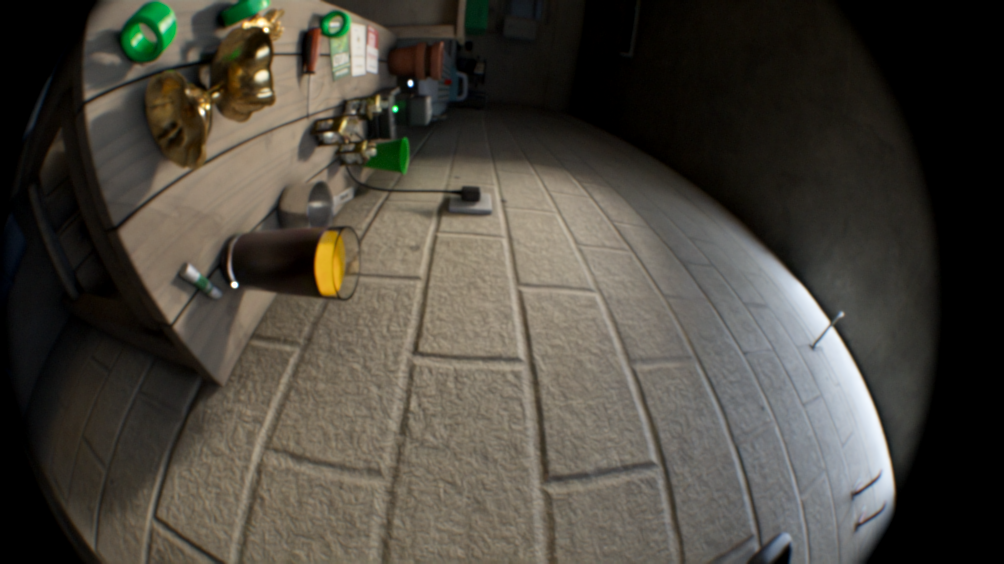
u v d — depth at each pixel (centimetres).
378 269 38.7
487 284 38.0
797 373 27.2
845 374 24.8
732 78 68.3
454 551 15.5
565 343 31.3
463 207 52.5
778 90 45.3
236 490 15.3
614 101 187.6
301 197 30.4
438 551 15.4
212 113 15.5
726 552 11.9
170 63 8.0
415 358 28.4
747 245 65.1
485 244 45.3
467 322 32.7
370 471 19.6
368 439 21.6
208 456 16.6
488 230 48.8
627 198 72.0
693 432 22.5
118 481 8.9
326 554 13.8
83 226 17.0
